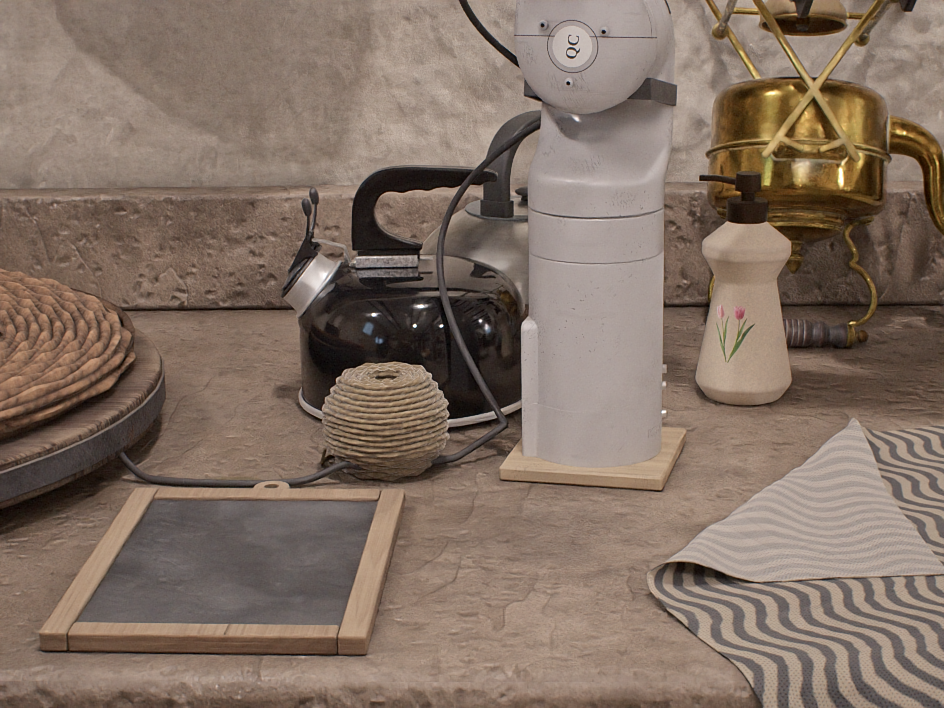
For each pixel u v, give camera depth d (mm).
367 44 1771
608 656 1035
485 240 1558
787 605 1092
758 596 1106
